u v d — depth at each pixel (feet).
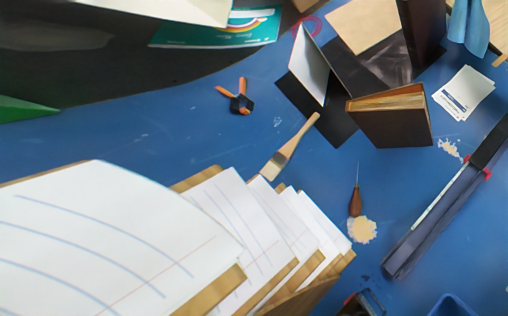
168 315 0.823
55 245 0.903
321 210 1.838
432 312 1.423
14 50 2.323
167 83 2.255
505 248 1.795
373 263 1.703
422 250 1.732
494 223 1.869
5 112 2.063
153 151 2.000
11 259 0.899
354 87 2.323
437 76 2.429
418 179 1.985
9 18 2.435
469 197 1.943
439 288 1.658
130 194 0.945
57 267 0.882
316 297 1.488
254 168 1.943
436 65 2.487
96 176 0.974
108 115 2.121
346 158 2.030
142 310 0.826
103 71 2.280
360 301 1.396
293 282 1.221
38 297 0.861
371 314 1.392
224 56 2.415
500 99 2.348
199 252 0.863
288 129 2.110
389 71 2.421
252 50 2.467
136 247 0.883
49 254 0.895
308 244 1.283
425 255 1.749
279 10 2.719
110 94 2.195
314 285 1.349
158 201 0.931
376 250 1.743
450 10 3.243
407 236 1.767
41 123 2.095
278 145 2.041
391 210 1.873
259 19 2.645
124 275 0.859
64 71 2.267
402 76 2.404
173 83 2.257
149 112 2.135
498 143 1.843
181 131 2.067
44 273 0.880
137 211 0.922
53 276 0.875
